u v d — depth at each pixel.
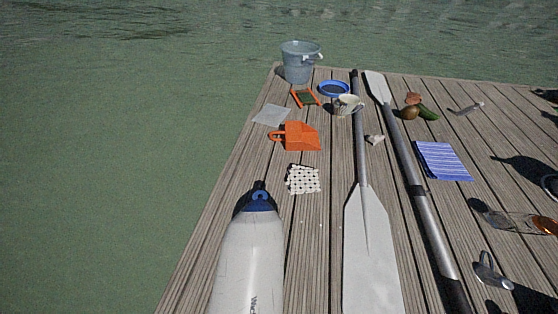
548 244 0.411
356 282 0.336
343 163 0.529
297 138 0.466
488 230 0.424
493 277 0.342
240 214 0.322
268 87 0.772
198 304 0.314
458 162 0.540
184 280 0.334
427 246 0.395
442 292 0.343
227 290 0.233
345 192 0.469
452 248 0.397
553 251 0.401
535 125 0.699
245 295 0.228
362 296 0.322
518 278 0.364
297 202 0.444
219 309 0.223
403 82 0.864
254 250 0.261
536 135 0.660
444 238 0.408
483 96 0.818
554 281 0.364
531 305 0.337
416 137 0.619
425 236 0.408
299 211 0.430
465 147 0.600
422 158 0.546
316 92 0.766
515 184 0.513
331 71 0.928
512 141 0.631
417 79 0.890
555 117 0.740
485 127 0.674
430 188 0.490
